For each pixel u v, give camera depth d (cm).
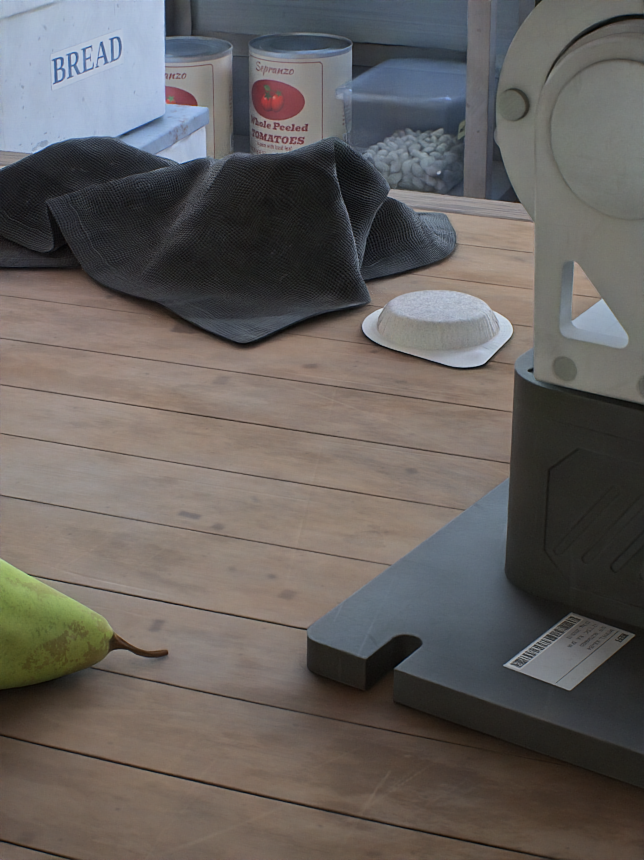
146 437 57.3
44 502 53.0
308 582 48.6
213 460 55.7
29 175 75.6
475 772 40.4
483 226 77.3
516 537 45.9
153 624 46.5
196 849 37.8
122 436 57.3
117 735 41.8
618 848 37.7
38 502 53.1
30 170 75.7
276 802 39.4
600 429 43.2
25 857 37.5
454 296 66.3
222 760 40.9
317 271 68.8
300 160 70.3
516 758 40.9
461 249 74.5
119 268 71.4
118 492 53.6
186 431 57.7
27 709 42.8
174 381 61.5
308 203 69.6
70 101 196.8
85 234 72.2
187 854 37.7
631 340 42.0
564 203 41.7
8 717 42.4
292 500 53.1
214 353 63.8
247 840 38.1
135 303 68.5
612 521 43.9
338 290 68.2
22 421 58.4
